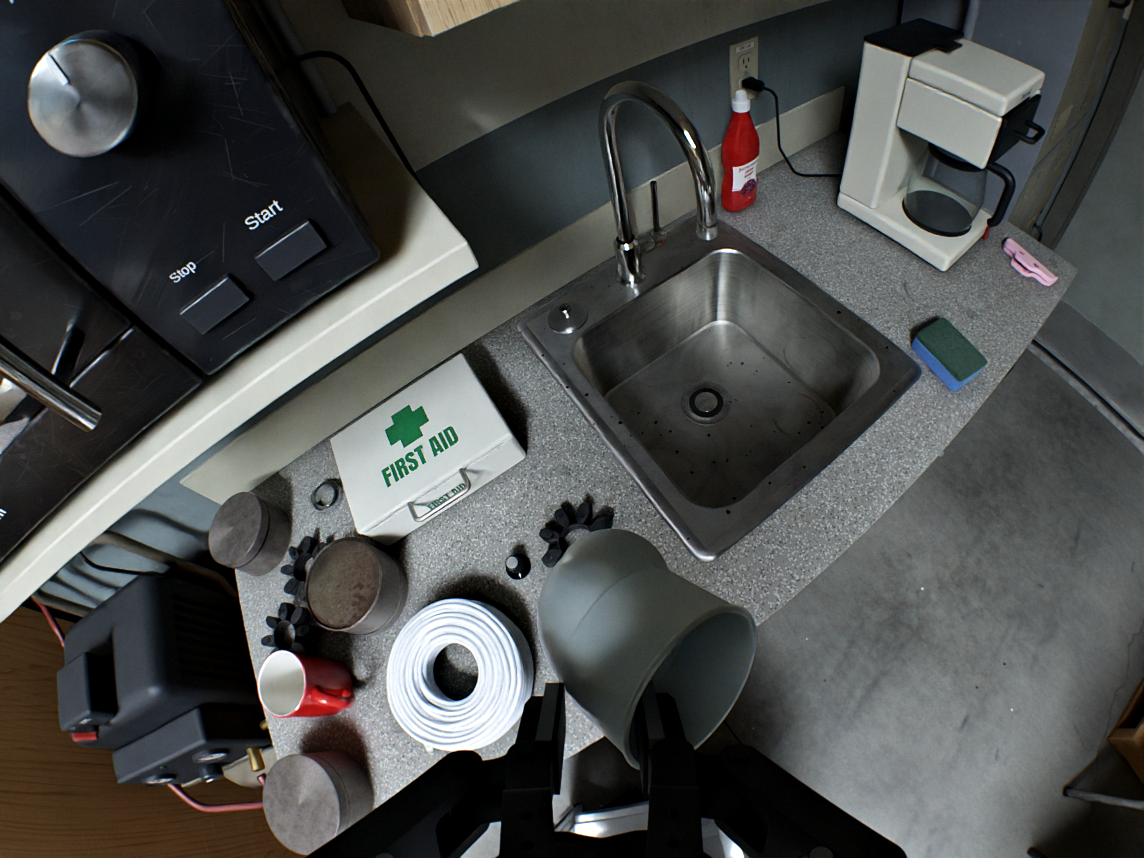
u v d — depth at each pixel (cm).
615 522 56.9
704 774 10.5
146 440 21.5
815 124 87.3
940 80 46.8
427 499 58.7
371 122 48.5
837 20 71.1
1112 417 116.0
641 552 20.6
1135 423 108.9
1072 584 96.1
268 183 16.7
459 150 56.7
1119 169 83.0
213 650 58.2
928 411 54.2
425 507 59.7
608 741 111.7
